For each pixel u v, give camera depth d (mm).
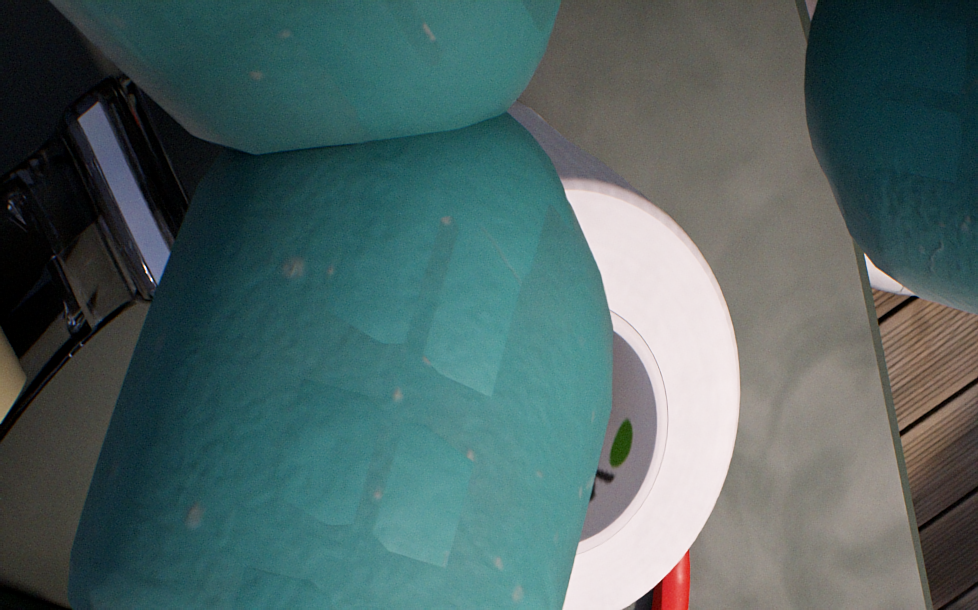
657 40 145
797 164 163
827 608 219
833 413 192
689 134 154
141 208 91
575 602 101
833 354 185
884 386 195
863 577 218
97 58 115
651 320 88
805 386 187
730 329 92
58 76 114
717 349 92
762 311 175
